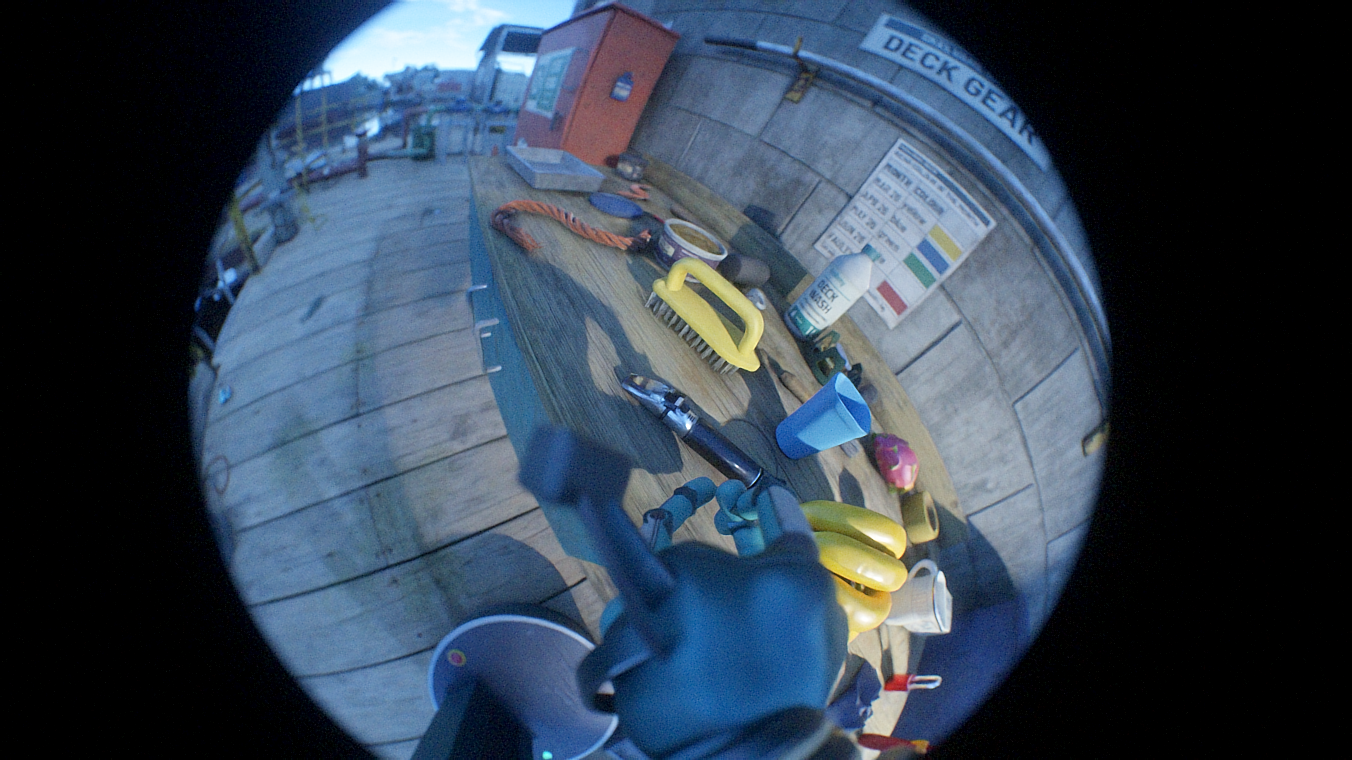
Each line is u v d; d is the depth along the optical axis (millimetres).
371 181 1451
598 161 754
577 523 362
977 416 299
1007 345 220
